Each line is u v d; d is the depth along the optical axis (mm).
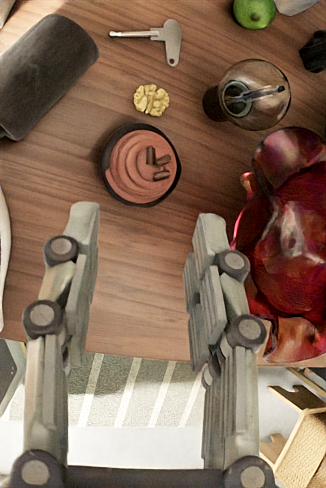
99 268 309
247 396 109
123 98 287
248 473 89
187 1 289
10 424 1229
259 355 402
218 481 89
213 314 134
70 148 280
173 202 323
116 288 318
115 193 264
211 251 155
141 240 319
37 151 271
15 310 288
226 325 143
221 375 130
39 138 269
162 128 305
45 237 286
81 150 284
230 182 341
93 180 292
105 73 277
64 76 225
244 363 117
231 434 103
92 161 289
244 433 101
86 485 83
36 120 236
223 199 342
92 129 283
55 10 250
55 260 139
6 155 262
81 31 215
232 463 93
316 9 343
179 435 1551
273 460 1553
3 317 285
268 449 1649
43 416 95
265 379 1683
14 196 271
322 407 1472
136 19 276
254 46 323
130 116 293
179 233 331
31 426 96
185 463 1611
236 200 348
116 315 323
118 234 309
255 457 93
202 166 327
